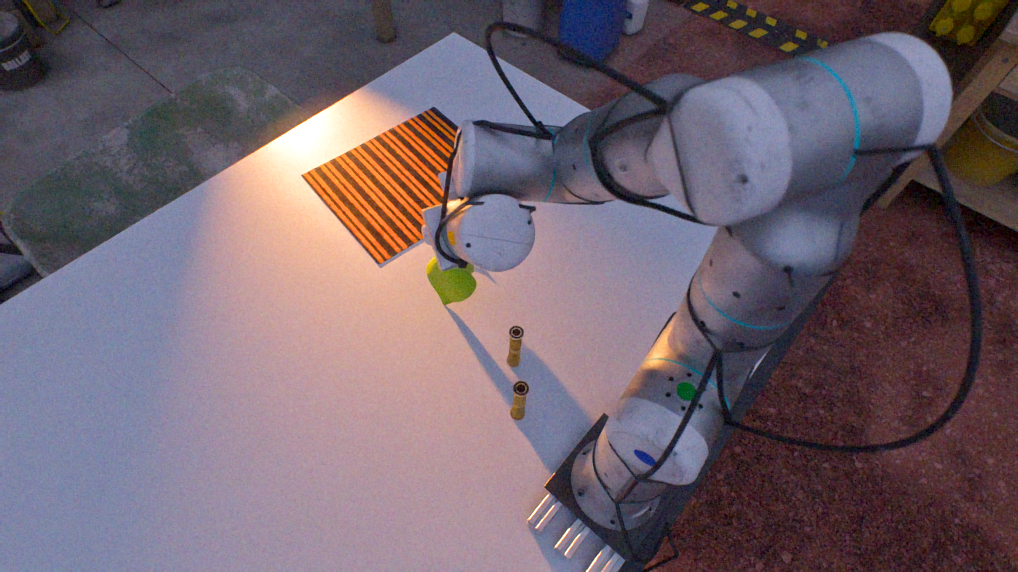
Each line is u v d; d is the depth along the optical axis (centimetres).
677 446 61.5
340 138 151.9
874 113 36.2
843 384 204.1
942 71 37.6
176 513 98.2
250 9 324.7
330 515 98.8
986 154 221.4
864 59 37.2
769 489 182.6
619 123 44.8
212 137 201.7
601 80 297.8
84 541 95.3
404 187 142.3
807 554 171.8
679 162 39.5
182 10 322.1
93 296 122.1
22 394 109.4
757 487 182.3
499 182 70.4
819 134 35.2
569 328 121.2
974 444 192.8
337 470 103.1
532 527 97.2
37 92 279.1
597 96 290.8
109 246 129.7
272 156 147.3
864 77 36.4
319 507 99.5
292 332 118.7
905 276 232.2
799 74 36.2
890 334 216.0
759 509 178.9
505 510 100.1
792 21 334.8
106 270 126.0
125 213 190.6
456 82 166.6
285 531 97.1
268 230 133.6
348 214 136.9
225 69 195.8
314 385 112.2
